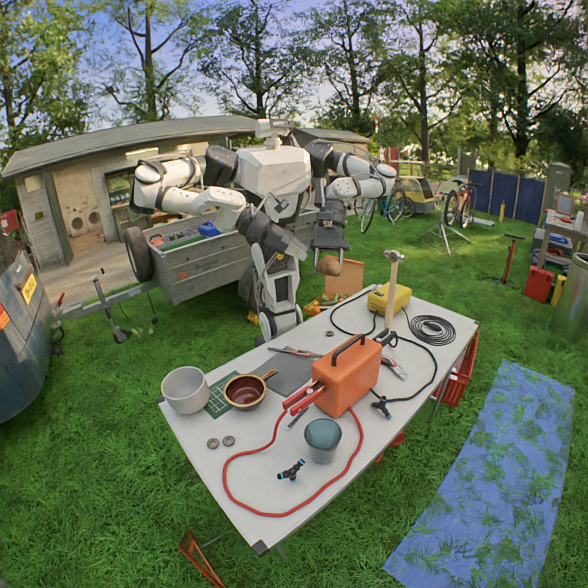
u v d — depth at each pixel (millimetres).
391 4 11579
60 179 7045
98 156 5047
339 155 1011
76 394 1657
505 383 1566
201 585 735
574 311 1666
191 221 2962
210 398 841
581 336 1715
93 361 2039
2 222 5958
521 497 892
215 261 2138
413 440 1327
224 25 9600
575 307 1652
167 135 5706
